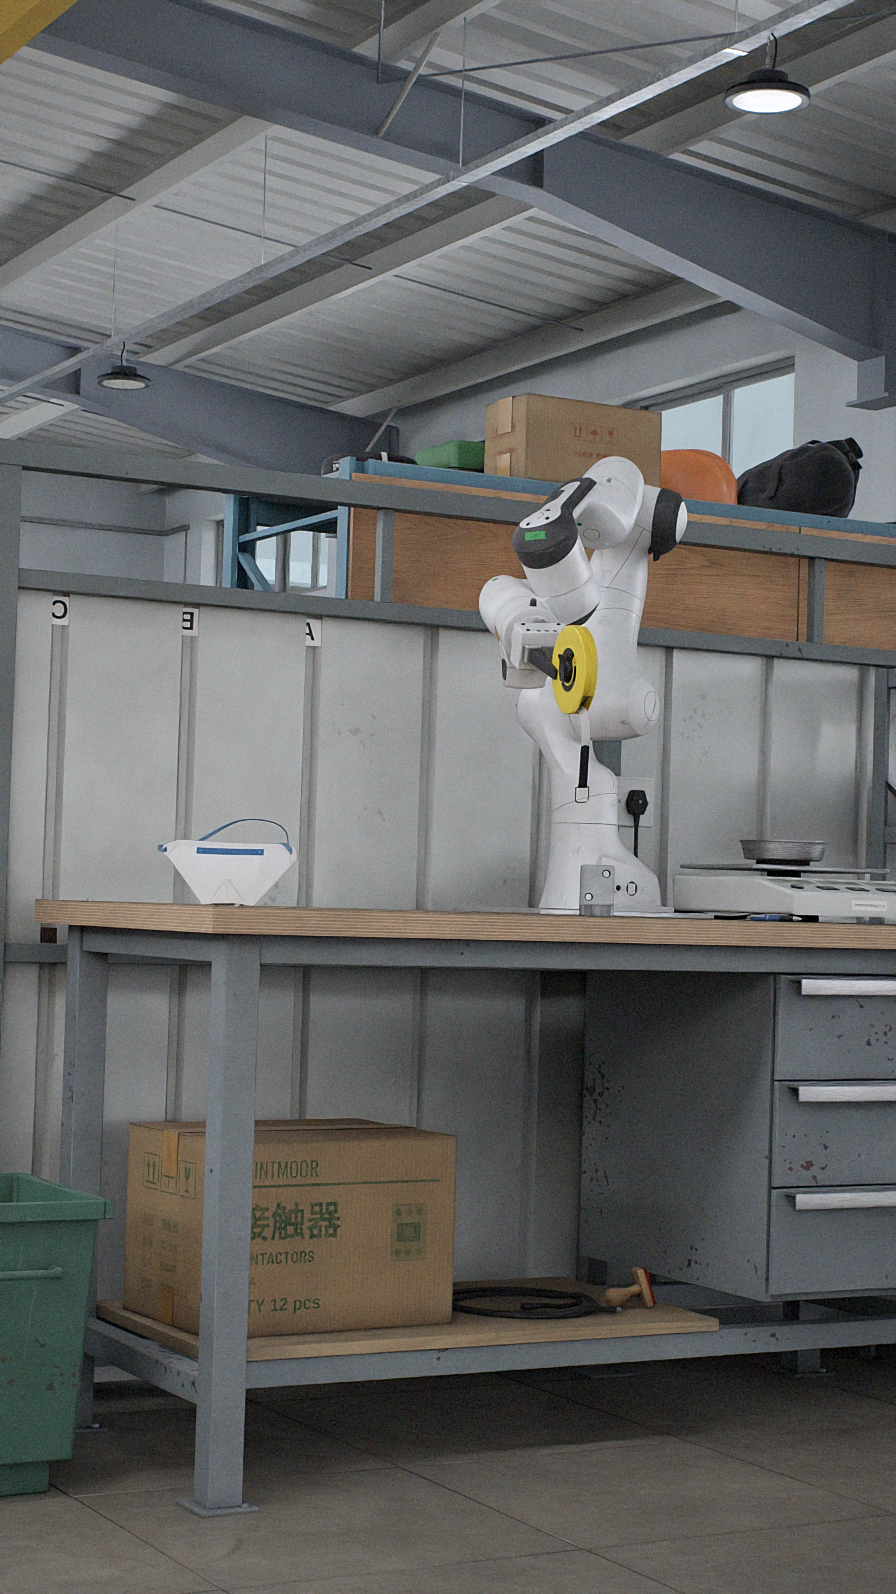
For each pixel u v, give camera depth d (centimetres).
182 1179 369.4
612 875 372.4
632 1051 417.6
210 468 417.4
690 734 467.0
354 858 433.3
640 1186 413.7
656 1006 412.0
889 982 389.2
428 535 453.1
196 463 416.3
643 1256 412.0
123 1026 412.5
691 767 466.9
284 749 427.4
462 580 456.3
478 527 458.1
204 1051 419.3
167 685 417.4
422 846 441.2
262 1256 363.8
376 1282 373.7
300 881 429.9
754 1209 386.2
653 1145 410.9
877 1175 391.6
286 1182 366.0
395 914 347.2
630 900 417.3
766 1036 385.6
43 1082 407.3
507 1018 447.1
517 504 445.5
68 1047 389.3
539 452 467.1
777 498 517.8
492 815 446.5
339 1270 370.5
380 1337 366.3
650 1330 386.5
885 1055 392.8
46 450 403.9
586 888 372.0
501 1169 445.9
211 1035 342.4
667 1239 406.2
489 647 446.9
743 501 528.5
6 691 399.9
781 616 490.0
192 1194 366.5
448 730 442.6
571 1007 453.5
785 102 886.5
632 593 422.8
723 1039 395.3
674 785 465.1
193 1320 364.4
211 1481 336.8
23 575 402.4
